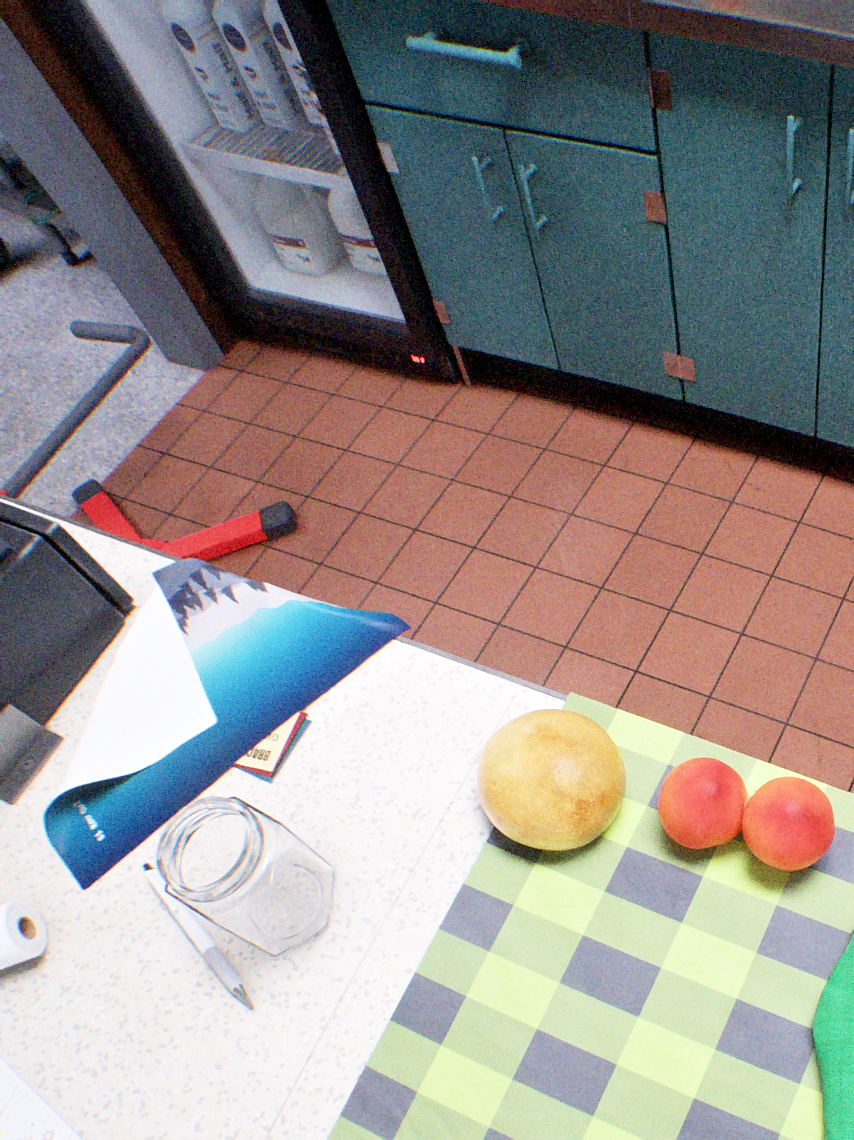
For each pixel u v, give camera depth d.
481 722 0.629
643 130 1.318
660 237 1.487
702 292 1.562
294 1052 0.532
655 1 1.111
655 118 1.305
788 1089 0.524
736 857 0.584
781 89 1.188
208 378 2.110
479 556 1.840
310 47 1.359
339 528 1.883
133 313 2.233
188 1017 0.541
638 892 0.575
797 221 1.368
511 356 1.886
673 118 1.284
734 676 1.711
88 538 0.711
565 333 1.771
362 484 1.936
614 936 0.563
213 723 0.626
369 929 0.566
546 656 1.734
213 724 0.626
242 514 1.909
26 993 0.546
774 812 0.536
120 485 1.959
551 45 1.246
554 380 2.038
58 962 0.555
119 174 1.753
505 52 1.279
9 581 0.567
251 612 0.671
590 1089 0.524
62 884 0.578
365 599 1.799
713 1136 0.512
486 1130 0.513
